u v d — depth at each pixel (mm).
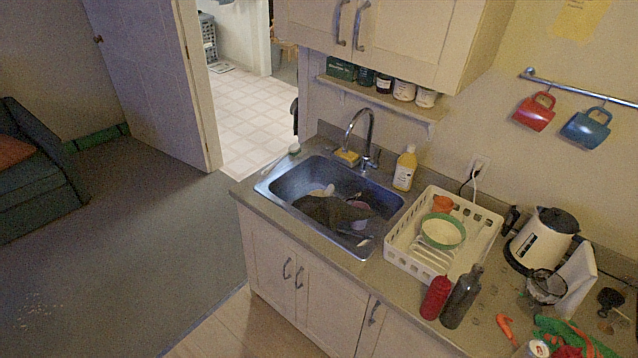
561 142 1139
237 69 4709
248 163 3097
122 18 2406
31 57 2666
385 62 1050
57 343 1830
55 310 1967
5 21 2471
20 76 2665
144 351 1814
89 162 3002
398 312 1101
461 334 1028
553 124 1129
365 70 1355
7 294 2031
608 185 1114
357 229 1548
